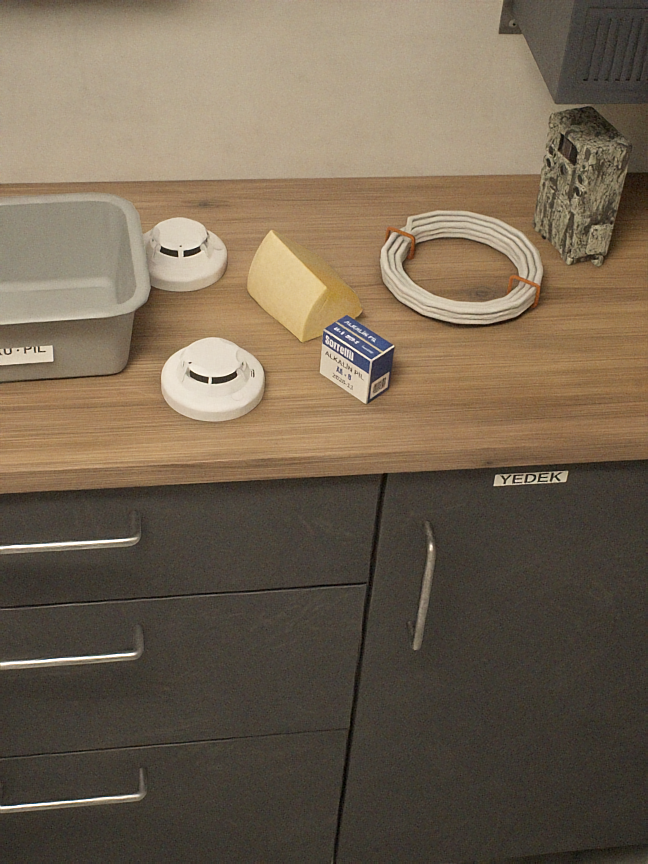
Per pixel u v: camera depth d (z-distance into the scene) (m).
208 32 1.620
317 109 1.707
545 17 1.533
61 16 1.580
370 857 1.947
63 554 1.470
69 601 1.518
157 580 1.518
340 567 1.551
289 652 1.632
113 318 1.413
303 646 1.629
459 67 1.701
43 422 1.419
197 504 1.454
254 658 1.629
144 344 1.515
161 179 1.736
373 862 1.956
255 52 1.646
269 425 1.444
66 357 1.439
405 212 1.729
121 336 1.437
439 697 1.734
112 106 1.661
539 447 1.461
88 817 1.781
